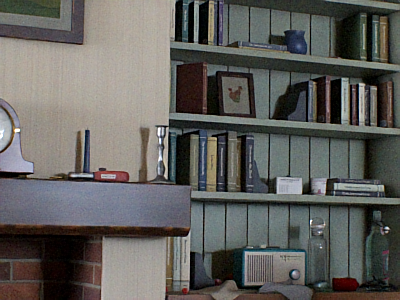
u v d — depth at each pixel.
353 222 4.021
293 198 3.645
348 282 3.604
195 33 3.621
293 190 3.758
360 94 3.886
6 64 3.074
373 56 3.935
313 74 3.996
